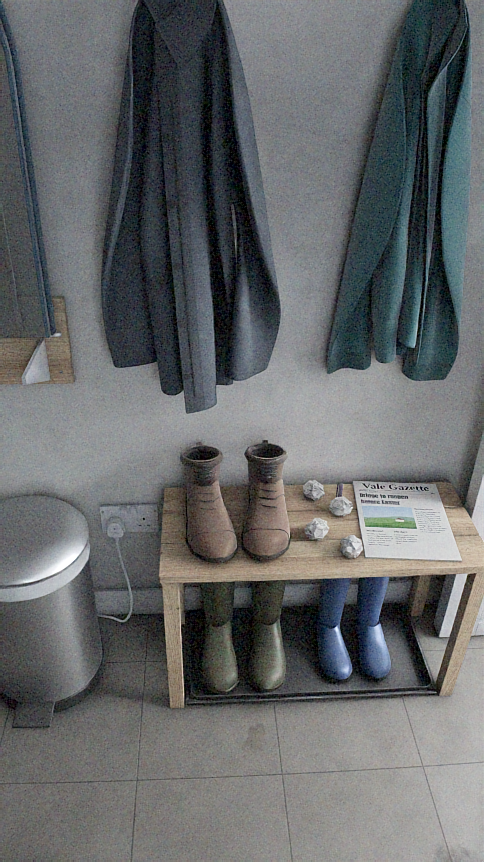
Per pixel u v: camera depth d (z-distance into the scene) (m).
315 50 1.141
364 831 1.343
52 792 1.402
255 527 1.397
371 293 1.323
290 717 1.578
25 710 1.512
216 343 1.389
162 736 1.527
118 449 1.567
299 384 1.501
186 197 1.133
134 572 1.782
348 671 1.652
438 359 1.442
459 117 1.108
